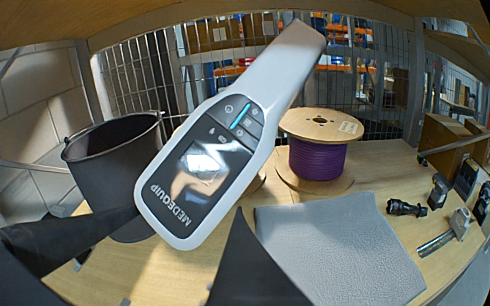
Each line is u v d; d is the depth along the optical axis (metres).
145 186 0.132
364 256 0.294
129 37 0.694
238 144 0.128
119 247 0.484
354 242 0.335
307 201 0.509
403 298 0.163
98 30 0.662
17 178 0.487
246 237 0.075
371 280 0.241
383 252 0.275
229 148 0.128
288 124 0.570
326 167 0.516
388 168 0.511
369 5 0.420
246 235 0.078
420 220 0.279
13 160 0.474
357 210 0.402
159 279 0.388
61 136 0.719
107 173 0.386
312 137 0.467
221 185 0.124
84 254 0.435
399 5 0.310
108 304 0.332
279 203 0.532
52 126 0.667
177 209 0.124
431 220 0.251
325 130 0.490
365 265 0.276
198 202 0.123
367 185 0.483
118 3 0.458
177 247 0.121
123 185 0.412
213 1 0.583
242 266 0.051
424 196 0.328
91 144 0.571
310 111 0.648
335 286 0.271
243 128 0.130
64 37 0.551
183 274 0.394
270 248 0.398
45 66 0.600
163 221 0.124
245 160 0.125
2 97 0.413
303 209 0.447
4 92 0.419
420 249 0.219
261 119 0.128
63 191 0.714
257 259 0.055
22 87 0.499
